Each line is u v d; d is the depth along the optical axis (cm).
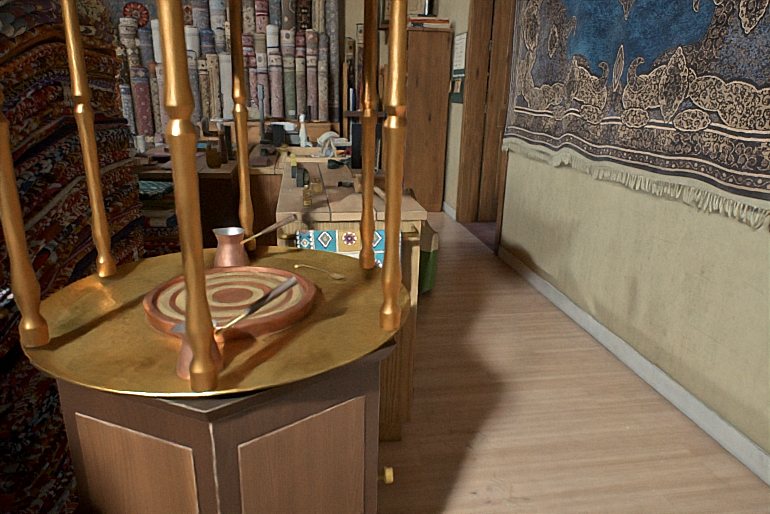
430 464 179.2
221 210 273.9
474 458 182.2
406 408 187.0
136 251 195.3
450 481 171.5
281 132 362.2
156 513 81.9
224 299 96.0
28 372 118.8
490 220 516.9
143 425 77.7
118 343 83.4
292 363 78.7
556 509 160.9
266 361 79.0
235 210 284.5
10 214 72.3
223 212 274.3
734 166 178.9
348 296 104.7
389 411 186.2
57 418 135.5
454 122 519.5
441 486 169.3
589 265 280.9
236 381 73.5
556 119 305.9
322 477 88.1
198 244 62.2
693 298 206.1
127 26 531.2
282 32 535.9
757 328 177.1
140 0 562.6
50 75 138.5
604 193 265.2
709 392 199.0
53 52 137.9
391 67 74.4
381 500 162.9
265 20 547.3
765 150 167.0
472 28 458.9
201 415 69.6
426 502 162.5
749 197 173.7
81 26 153.3
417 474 174.3
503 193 394.9
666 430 200.3
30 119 128.0
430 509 159.8
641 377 237.3
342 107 625.0
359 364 85.3
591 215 277.7
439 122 527.3
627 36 234.7
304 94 539.6
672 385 217.2
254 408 76.3
